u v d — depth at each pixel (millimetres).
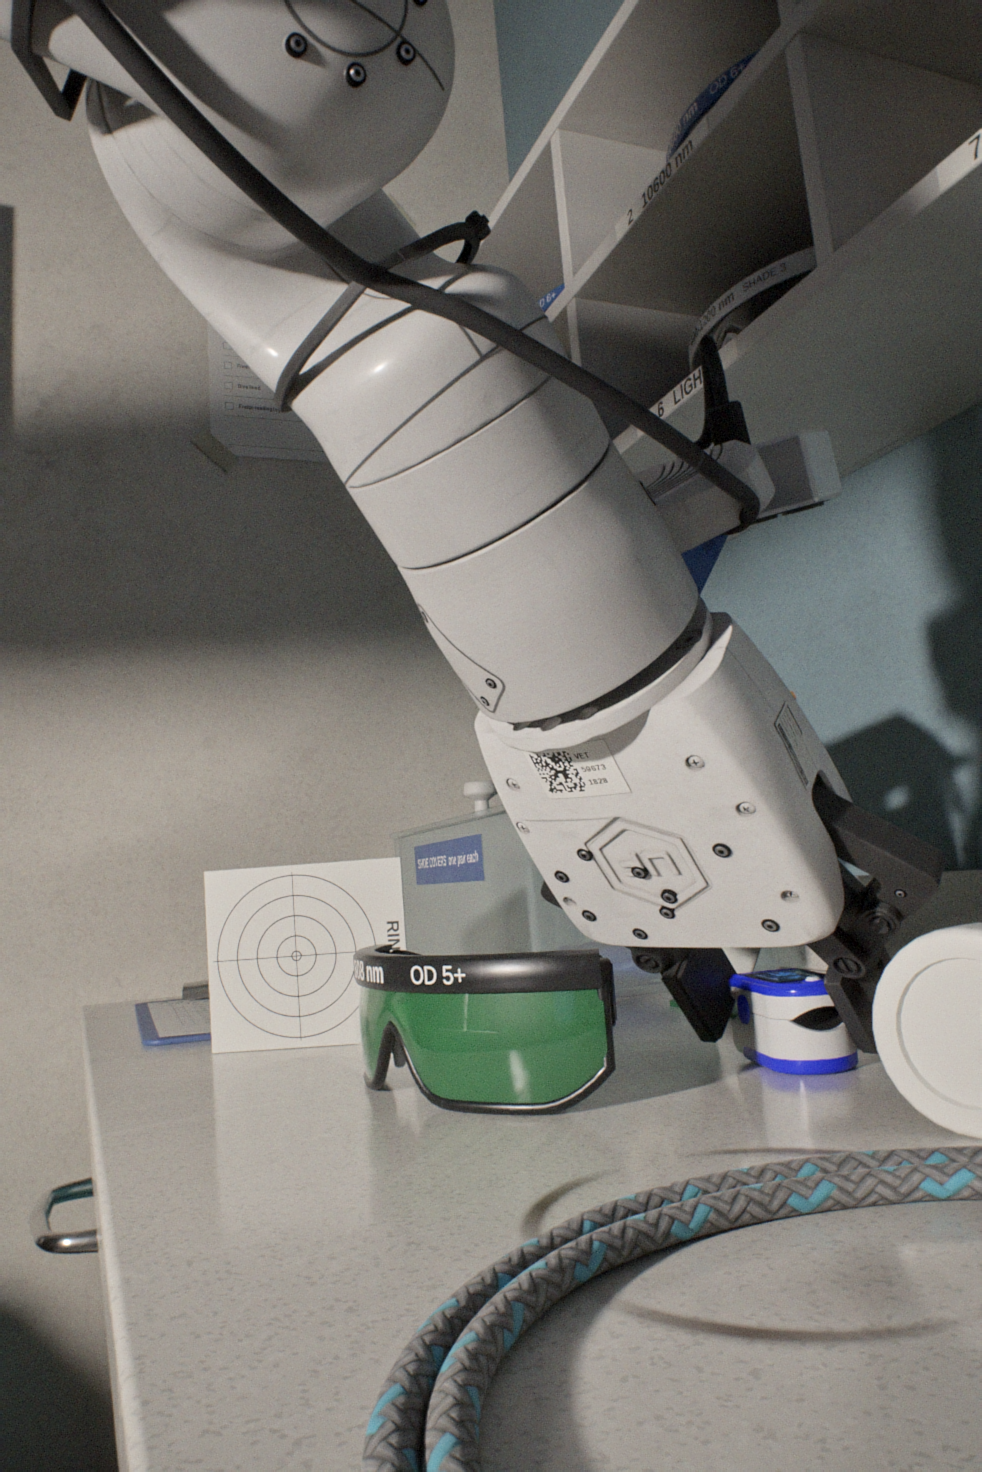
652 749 300
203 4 198
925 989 279
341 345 263
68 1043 895
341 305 247
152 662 970
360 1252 221
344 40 207
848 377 547
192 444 1015
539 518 269
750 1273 193
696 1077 376
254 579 1017
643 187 718
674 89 670
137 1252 230
